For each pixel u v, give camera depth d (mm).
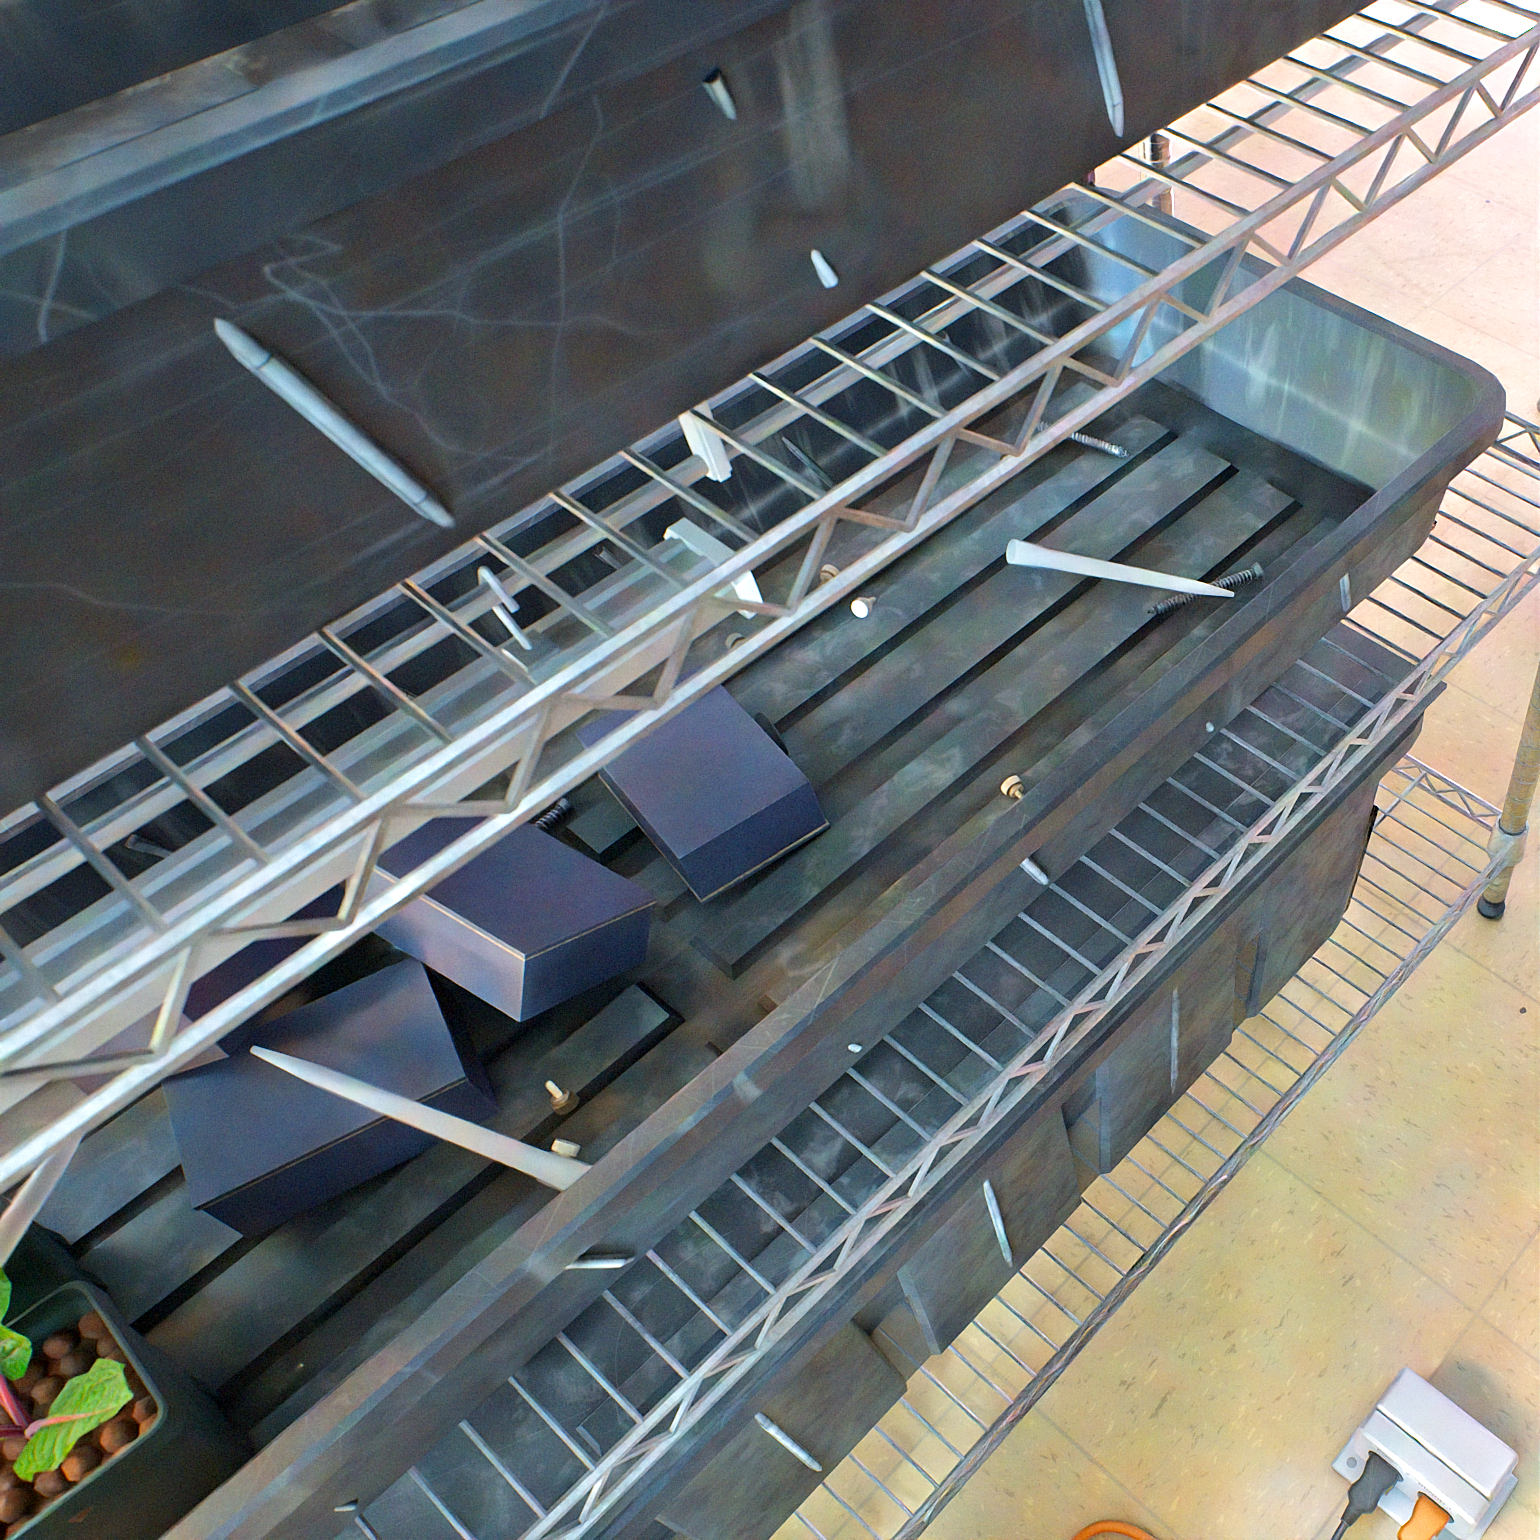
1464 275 2168
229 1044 653
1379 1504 1154
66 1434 491
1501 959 1464
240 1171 639
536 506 808
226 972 662
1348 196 558
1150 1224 1293
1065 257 1023
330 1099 660
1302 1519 1153
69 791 685
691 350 426
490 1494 735
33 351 291
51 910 699
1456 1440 1086
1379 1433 1087
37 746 341
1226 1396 1207
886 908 778
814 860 795
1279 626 785
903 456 438
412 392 363
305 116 293
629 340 406
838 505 427
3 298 269
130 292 284
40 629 325
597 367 403
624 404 418
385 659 463
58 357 296
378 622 761
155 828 719
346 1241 665
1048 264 1015
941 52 434
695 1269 805
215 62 538
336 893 736
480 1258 661
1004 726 855
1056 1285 1259
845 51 406
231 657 367
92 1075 657
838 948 762
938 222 476
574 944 698
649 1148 586
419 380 363
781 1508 978
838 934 768
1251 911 1080
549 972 690
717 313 425
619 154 369
